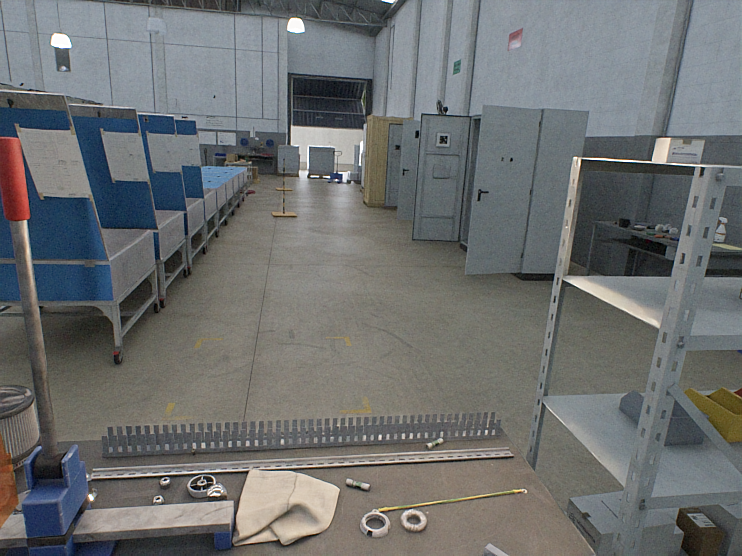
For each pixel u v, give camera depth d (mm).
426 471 1180
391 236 8962
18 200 727
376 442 1275
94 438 2662
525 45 9223
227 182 9341
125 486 1077
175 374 3415
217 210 8074
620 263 6318
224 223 9387
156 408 2983
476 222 5955
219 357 3712
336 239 8421
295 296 5249
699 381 3736
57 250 3199
